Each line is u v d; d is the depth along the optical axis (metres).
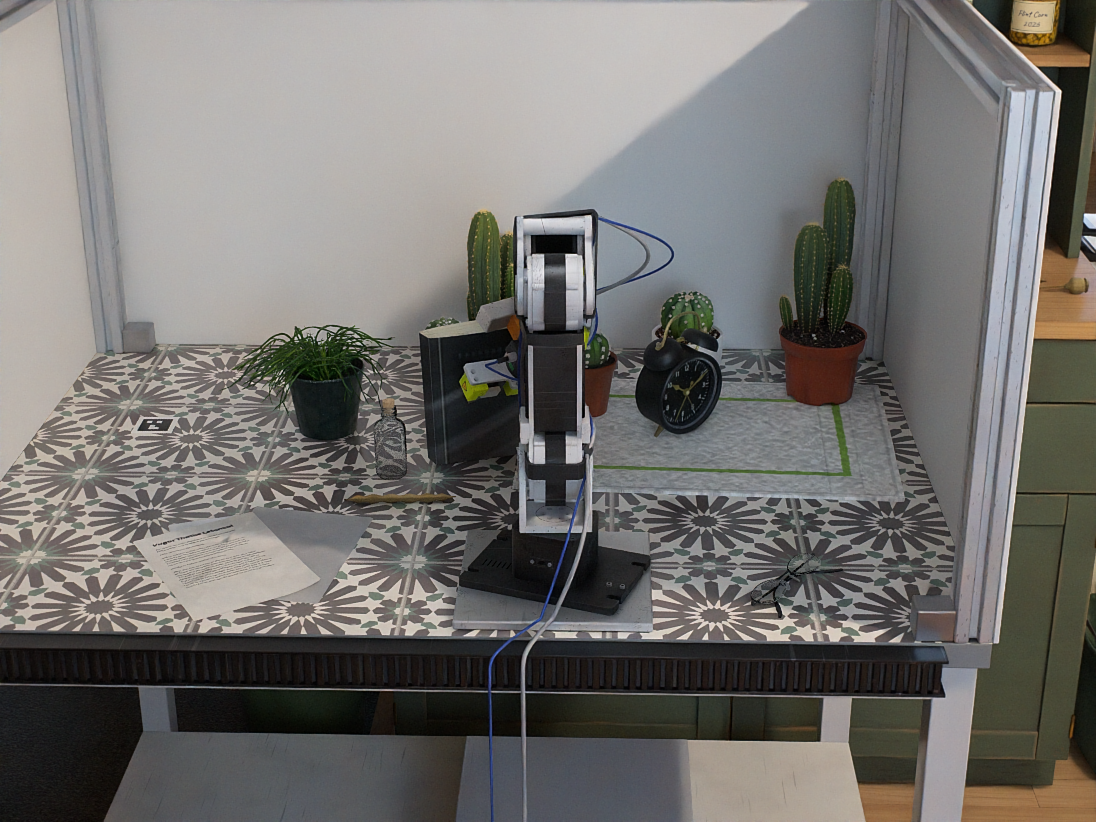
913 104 2.291
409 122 2.448
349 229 2.514
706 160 2.455
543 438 1.843
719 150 2.449
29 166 2.256
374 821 2.581
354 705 3.089
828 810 2.602
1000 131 1.608
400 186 2.485
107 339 2.561
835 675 1.782
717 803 2.619
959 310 1.980
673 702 2.936
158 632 1.824
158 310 2.573
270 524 2.046
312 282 2.548
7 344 2.180
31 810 2.996
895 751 2.950
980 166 1.876
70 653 1.802
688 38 2.388
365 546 1.997
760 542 2.002
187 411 2.360
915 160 2.272
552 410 1.831
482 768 2.392
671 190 2.474
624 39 2.391
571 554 1.850
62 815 2.982
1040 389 2.678
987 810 2.985
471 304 2.271
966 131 1.951
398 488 2.137
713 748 2.751
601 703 2.943
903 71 2.356
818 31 2.378
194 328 2.583
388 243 2.520
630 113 2.432
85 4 2.359
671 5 2.371
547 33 2.392
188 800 2.631
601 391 2.307
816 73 2.401
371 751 2.747
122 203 2.510
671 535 2.019
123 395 2.413
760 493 2.112
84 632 1.826
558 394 1.823
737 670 1.786
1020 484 2.743
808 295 2.330
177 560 1.966
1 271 2.156
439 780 2.675
